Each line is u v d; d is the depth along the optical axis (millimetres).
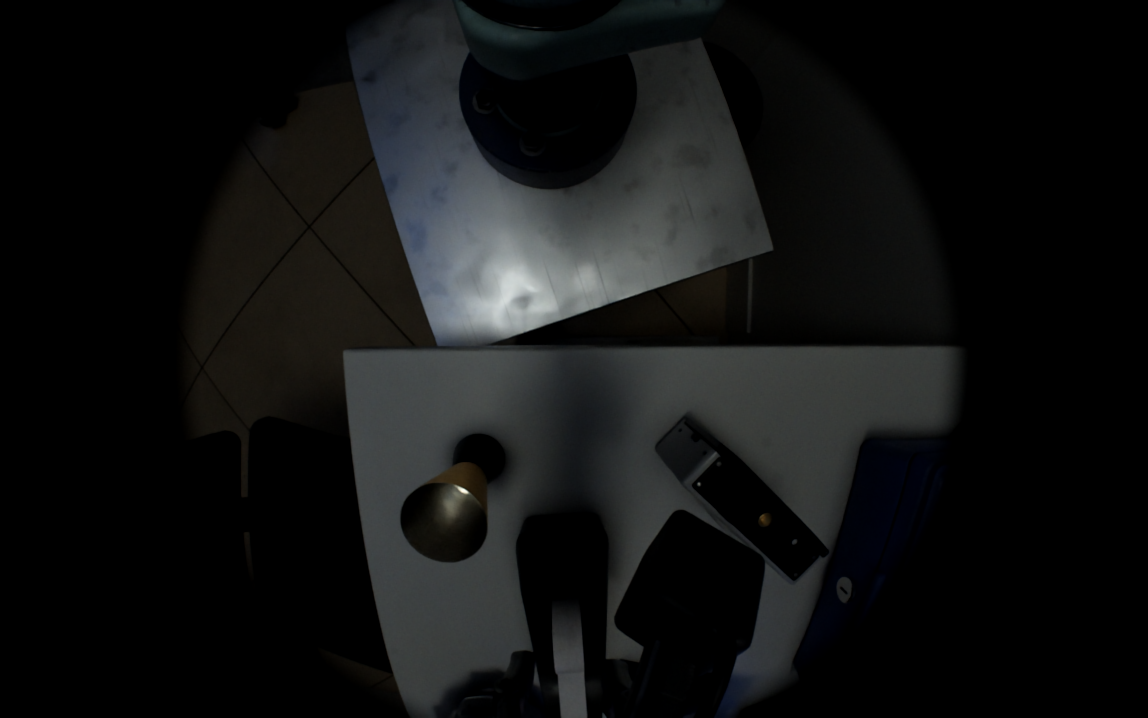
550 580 196
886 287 465
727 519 196
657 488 258
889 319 462
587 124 304
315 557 536
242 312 936
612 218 366
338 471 524
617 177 362
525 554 216
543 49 184
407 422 247
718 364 249
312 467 521
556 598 202
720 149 361
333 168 902
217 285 923
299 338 951
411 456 250
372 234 927
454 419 248
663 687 63
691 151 361
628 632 72
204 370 951
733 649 50
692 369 249
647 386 250
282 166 894
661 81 351
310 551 532
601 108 310
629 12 175
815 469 261
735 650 50
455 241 364
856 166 499
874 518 231
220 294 926
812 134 596
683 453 215
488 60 197
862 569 231
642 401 251
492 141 311
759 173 794
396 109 346
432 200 358
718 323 984
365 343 959
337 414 978
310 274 932
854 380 254
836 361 252
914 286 414
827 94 534
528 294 372
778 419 256
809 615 278
